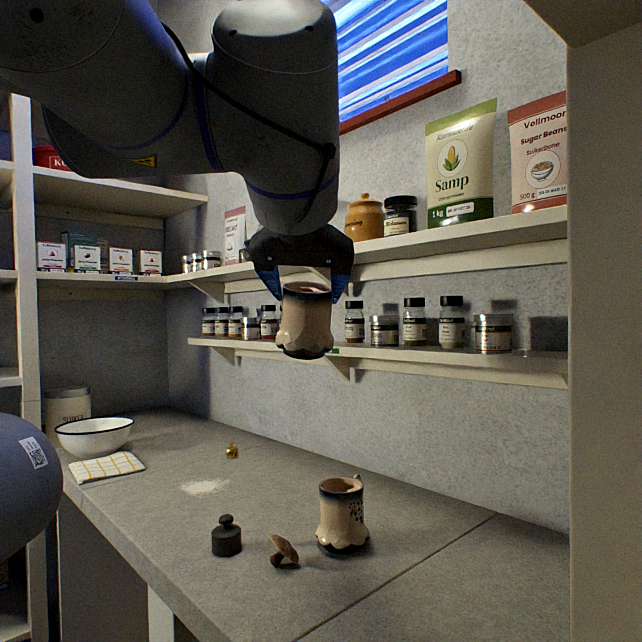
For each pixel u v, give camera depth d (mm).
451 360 795
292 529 812
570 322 211
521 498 838
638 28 188
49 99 279
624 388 196
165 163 406
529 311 816
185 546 760
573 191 208
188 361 1832
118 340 1840
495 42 848
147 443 1386
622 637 199
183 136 382
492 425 875
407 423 1026
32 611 1300
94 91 277
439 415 963
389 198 879
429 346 942
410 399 1018
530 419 821
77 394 1381
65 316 1713
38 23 224
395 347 934
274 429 1407
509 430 851
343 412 1178
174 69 331
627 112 192
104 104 292
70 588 1358
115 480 1076
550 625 552
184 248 1827
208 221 1675
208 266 1421
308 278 1230
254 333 1315
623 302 195
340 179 1161
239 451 1286
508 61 831
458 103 908
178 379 1906
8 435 471
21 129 1278
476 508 883
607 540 202
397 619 569
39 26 225
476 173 754
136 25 270
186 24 1756
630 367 194
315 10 353
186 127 376
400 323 1032
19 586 1515
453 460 941
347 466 1141
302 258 557
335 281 602
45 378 1670
